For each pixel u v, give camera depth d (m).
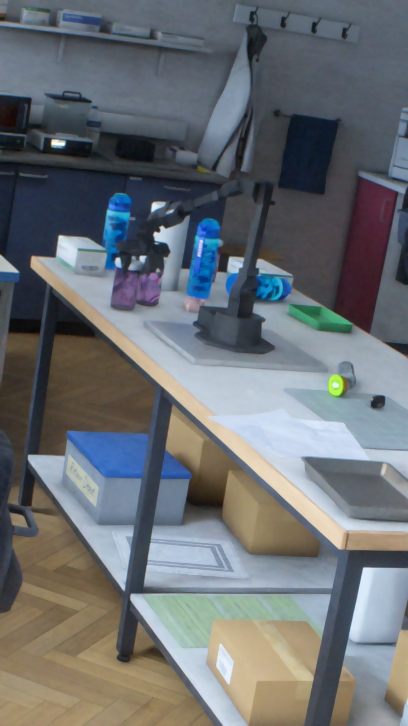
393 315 8.327
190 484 4.855
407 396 3.955
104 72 7.545
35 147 7.372
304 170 8.129
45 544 4.878
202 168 7.660
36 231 7.140
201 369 3.814
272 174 8.179
